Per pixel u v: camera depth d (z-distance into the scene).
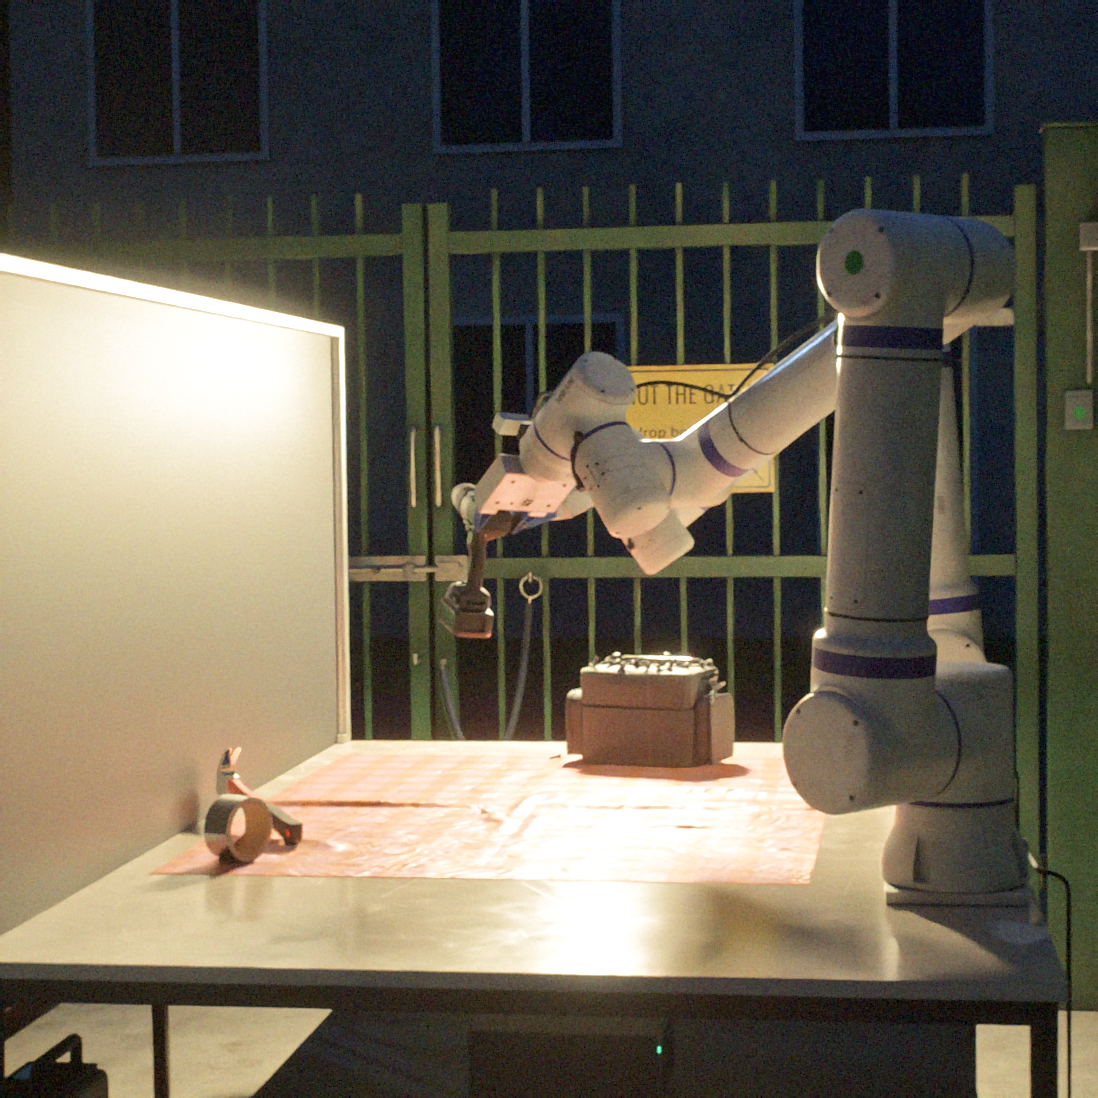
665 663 4.089
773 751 4.216
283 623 4.025
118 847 3.130
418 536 5.200
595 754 4.067
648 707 4.014
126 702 3.169
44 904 2.848
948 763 2.752
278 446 4.000
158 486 3.320
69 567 2.947
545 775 3.946
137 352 3.229
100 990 2.562
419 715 5.219
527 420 3.264
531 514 3.304
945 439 3.594
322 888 2.966
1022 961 2.496
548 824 3.436
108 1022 4.984
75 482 2.972
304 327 4.115
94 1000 2.563
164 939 2.670
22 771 2.777
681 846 3.228
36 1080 3.270
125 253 5.284
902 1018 2.428
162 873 3.083
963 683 2.800
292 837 3.264
